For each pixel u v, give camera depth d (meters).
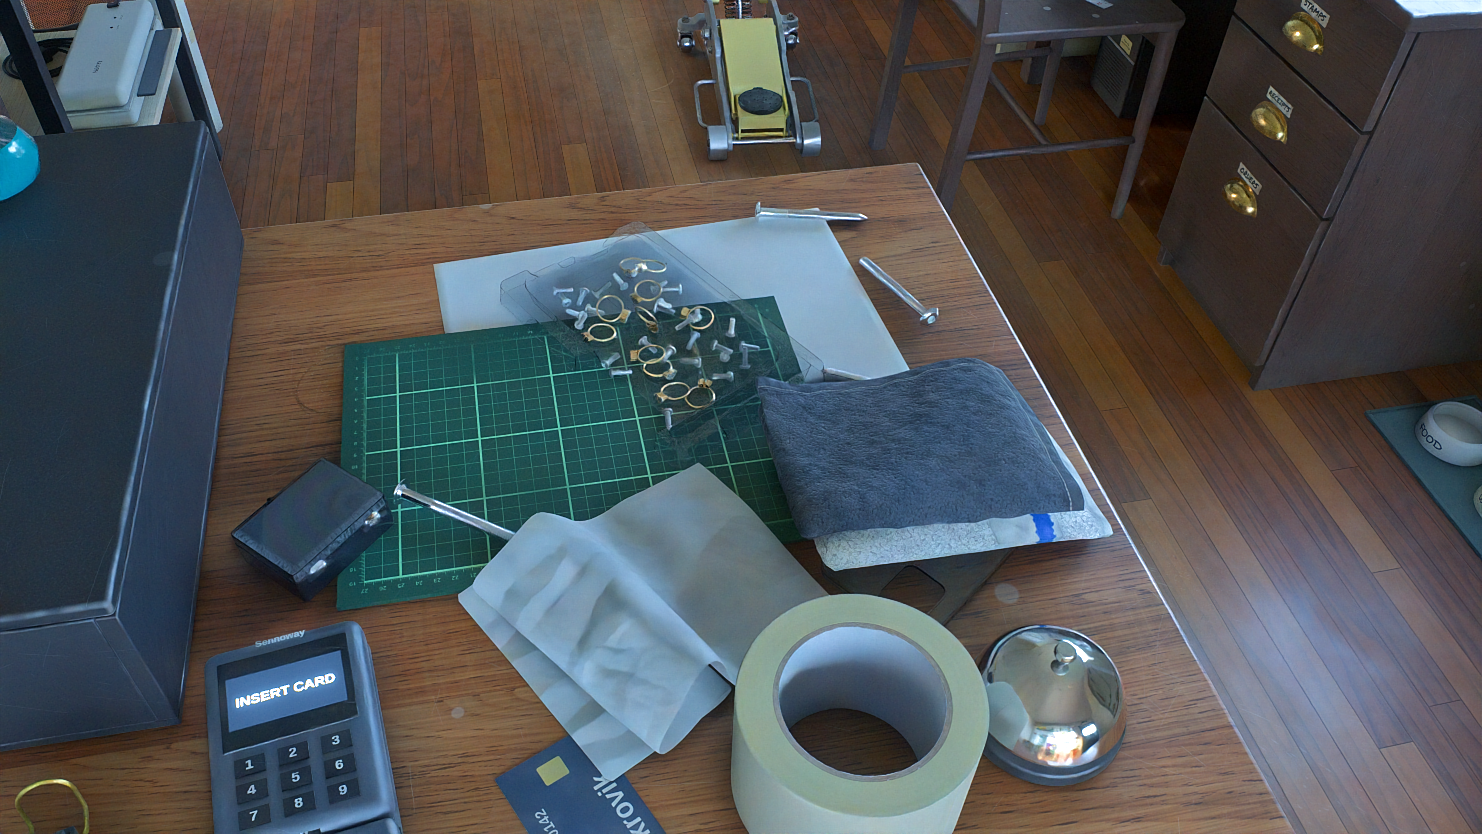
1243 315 2.106
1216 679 1.704
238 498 0.699
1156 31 2.180
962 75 2.922
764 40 2.733
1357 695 1.691
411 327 0.811
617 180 2.551
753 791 0.528
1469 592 1.829
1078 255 2.413
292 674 0.578
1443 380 2.179
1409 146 1.785
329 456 0.725
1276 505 1.946
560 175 2.558
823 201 0.932
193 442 0.671
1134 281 2.358
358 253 0.868
